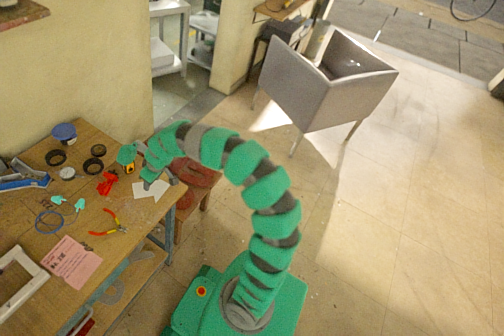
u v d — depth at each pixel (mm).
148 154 800
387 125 2683
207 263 1630
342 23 4296
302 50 3530
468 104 3116
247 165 552
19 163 1012
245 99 2716
